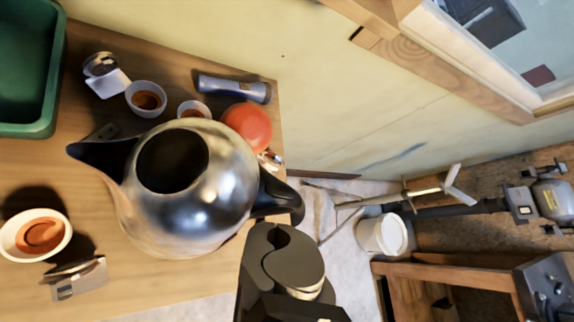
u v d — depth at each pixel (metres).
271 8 0.407
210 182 0.183
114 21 0.407
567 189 1.191
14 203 0.295
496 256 1.558
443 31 0.528
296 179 1.658
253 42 0.476
